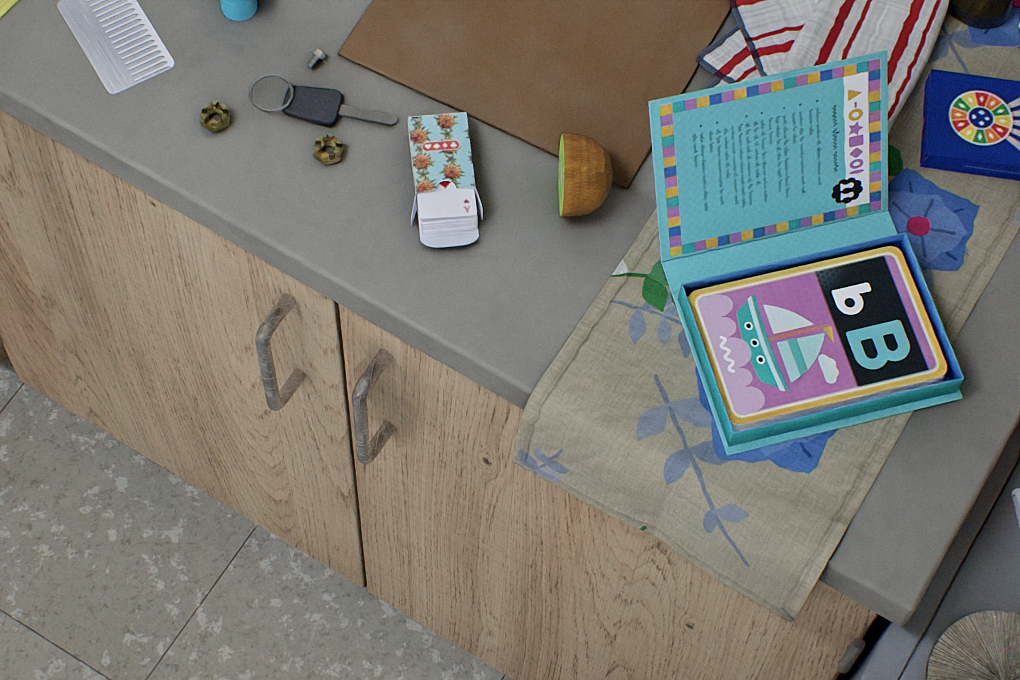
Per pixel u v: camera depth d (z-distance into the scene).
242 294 1.468
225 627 2.015
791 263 1.304
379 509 1.709
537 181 1.345
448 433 1.465
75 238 1.575
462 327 1.296
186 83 1.368
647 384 1.281
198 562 2.043
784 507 1.246
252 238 1.326
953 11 1.405
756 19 1.399
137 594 2.026
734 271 1.293
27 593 2.022
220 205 1.328
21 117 1.382
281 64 1.378
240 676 1.993
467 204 1.312
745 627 1.449
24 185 1.540
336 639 2.013
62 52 1.376
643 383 1.282
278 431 1.689
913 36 1.381
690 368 1.287
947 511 1.252
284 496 1.838
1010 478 1.345
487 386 1.308
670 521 1.285
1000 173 1.350
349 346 1.433
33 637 2.003
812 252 1.325
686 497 1.257
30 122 1.380
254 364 1.582
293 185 1.337
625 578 1.506
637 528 1.408
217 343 1.590
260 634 2.013
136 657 1.998
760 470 1.258
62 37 1.381
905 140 1.368
